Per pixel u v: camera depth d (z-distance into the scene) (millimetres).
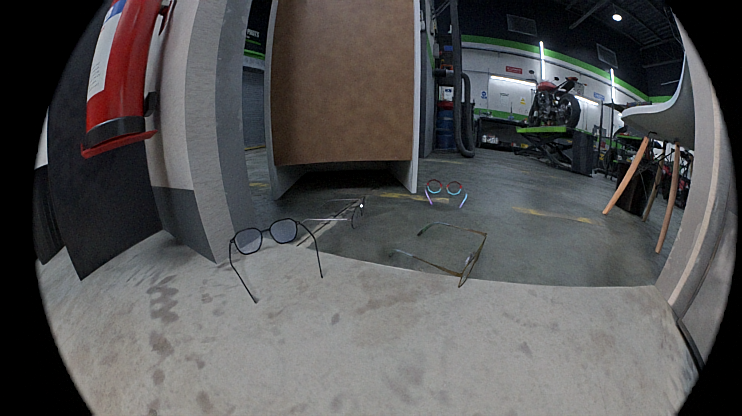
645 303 138
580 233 405
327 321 211
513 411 101
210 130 241
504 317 207
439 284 275
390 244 380
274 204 586
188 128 201
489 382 134
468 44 4524
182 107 184
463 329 199
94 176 137
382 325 210
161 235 354
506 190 795
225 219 302
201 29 146
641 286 174
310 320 210
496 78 4711
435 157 1900
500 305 227
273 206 569
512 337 178
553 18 3036
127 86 104
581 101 3919
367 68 535
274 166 606
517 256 331
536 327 183
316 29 452
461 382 140
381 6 447
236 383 118
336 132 600
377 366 162
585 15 1924
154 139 253
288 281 271
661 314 96
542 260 311
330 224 458
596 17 2004
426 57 1410
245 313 203
